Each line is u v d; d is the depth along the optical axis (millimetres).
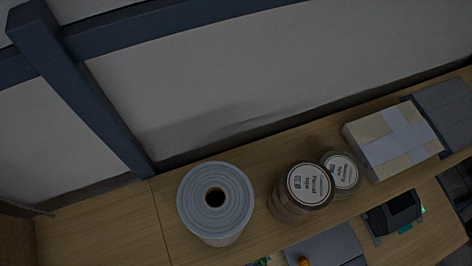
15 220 524
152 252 556
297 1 333
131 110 463
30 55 245
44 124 408
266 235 569
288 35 438
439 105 708
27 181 535
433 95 724
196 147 696
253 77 509
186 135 617
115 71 372
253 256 551
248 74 495
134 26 282
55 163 517
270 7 327
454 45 719
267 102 619
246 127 699
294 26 423
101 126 392
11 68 263
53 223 582
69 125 434
